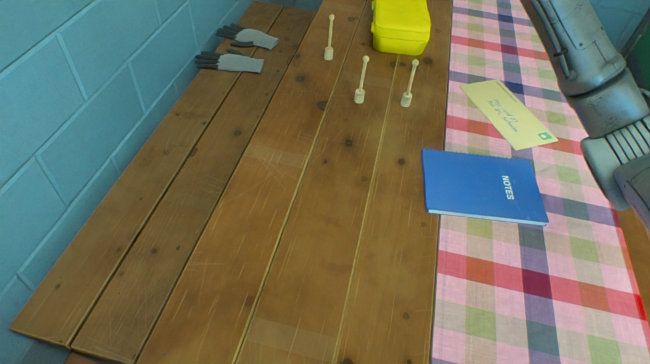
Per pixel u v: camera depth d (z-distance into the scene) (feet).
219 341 1.838
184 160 3.877
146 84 4.373
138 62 4.148
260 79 4.741
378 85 3.156
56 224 3.515
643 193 1.298
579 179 2.636
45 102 3.106
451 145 2.763
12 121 2.854
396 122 2.887
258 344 1.842
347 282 2.069
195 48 5.276
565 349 1.907
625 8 6.940
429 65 3.379
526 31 3.858
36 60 2.941
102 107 3.765
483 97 3.121
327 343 1.865
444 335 1.916
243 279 2.041
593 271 2.193
